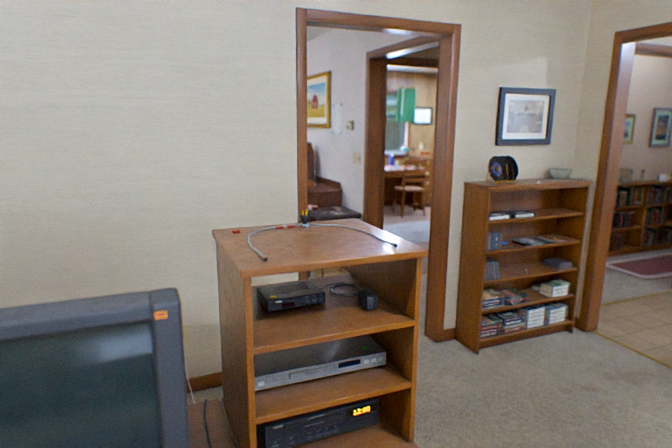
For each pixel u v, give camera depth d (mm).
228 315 1418
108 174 2319
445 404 2594
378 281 1560
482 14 2952
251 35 2448
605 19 3177
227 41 2409
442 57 3002
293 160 2667
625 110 3207
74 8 2132
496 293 3202
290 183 2687
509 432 2361
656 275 4821
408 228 6896
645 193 5539
